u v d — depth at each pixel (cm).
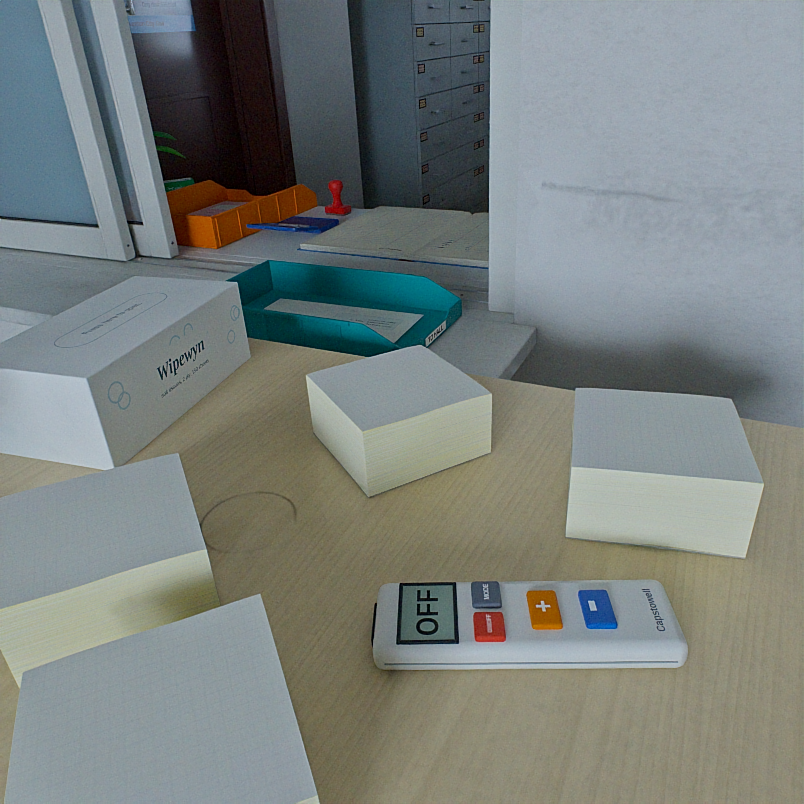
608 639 31.6
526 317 83.1
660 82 65.5
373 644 32.6
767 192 65.7
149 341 51.5
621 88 67.2
